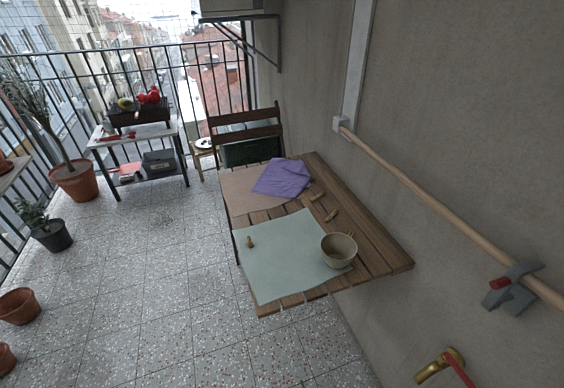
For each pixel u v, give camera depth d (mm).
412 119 665
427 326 769
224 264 1656
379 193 862
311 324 1347
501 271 528
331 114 1060
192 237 1842
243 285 1536
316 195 998
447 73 550
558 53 386
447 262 651
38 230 1721
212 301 1460
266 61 1747
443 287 680
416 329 821
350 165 1001
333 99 1020
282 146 1604
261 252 806
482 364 618
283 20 1328
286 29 1316
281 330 1327
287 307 671
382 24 695
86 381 1177
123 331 1342
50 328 1366
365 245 815
